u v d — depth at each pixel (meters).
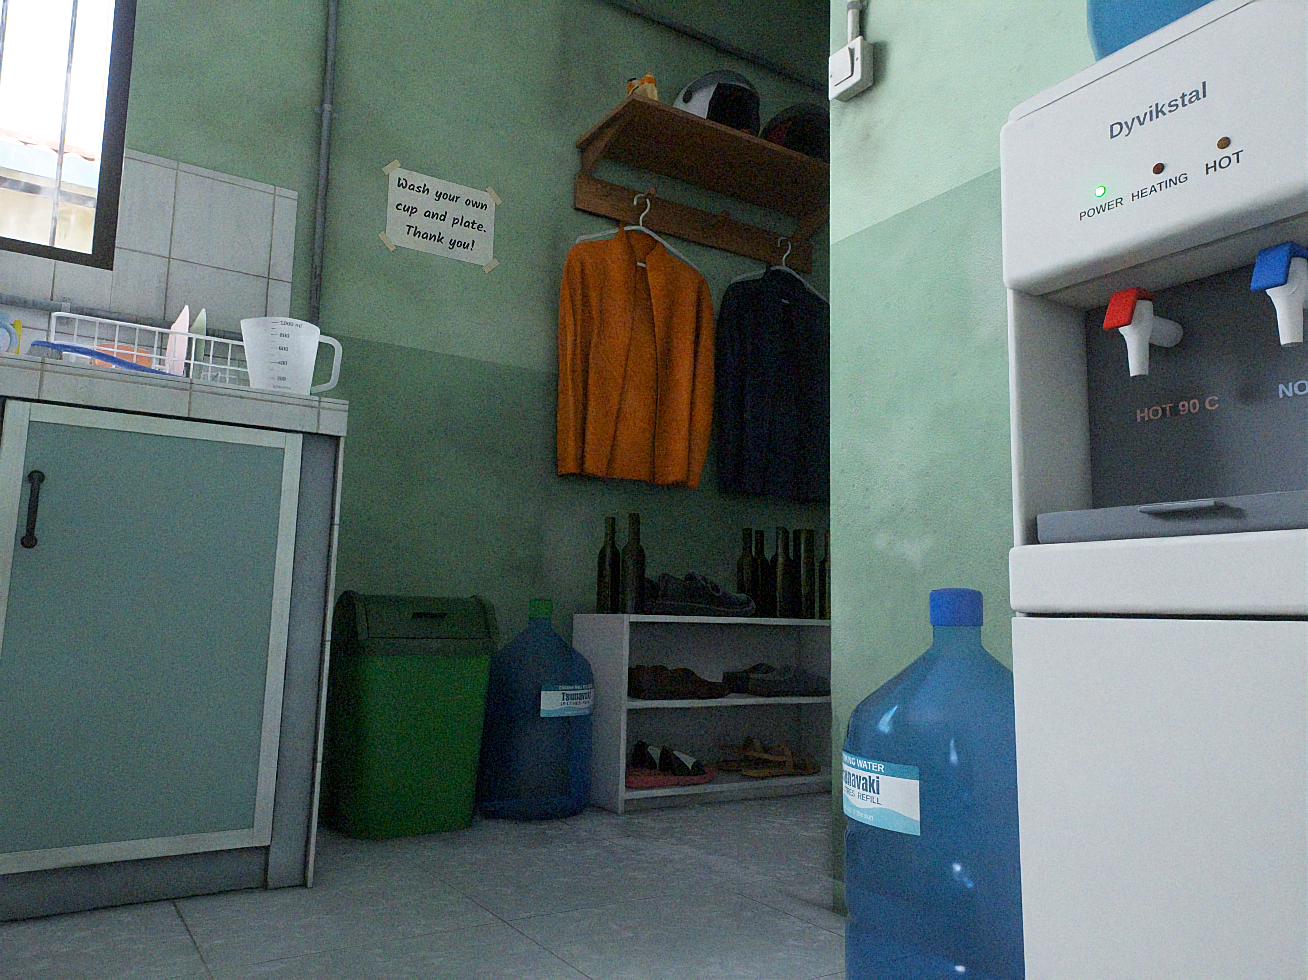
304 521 1.675
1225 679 0.710
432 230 2.440
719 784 2.415
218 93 2.198
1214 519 0.738
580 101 2.723
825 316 3.025
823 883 1.692
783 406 2.884
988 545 1.340
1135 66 0.817
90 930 1.382
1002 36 1.406
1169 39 0.795
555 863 1.785
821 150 2.978
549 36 2.691
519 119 2.611
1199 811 0.717
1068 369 0.939
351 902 1.524
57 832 1.428
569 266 2.557
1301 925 0.657
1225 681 0.710
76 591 1.470
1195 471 0.857
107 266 2.058
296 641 1.648
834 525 1.602
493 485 2.456
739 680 2.670
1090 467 0.941
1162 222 0.783
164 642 1.526
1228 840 0.699
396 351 2.356
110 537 1.501
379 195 2.376
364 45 2.397
